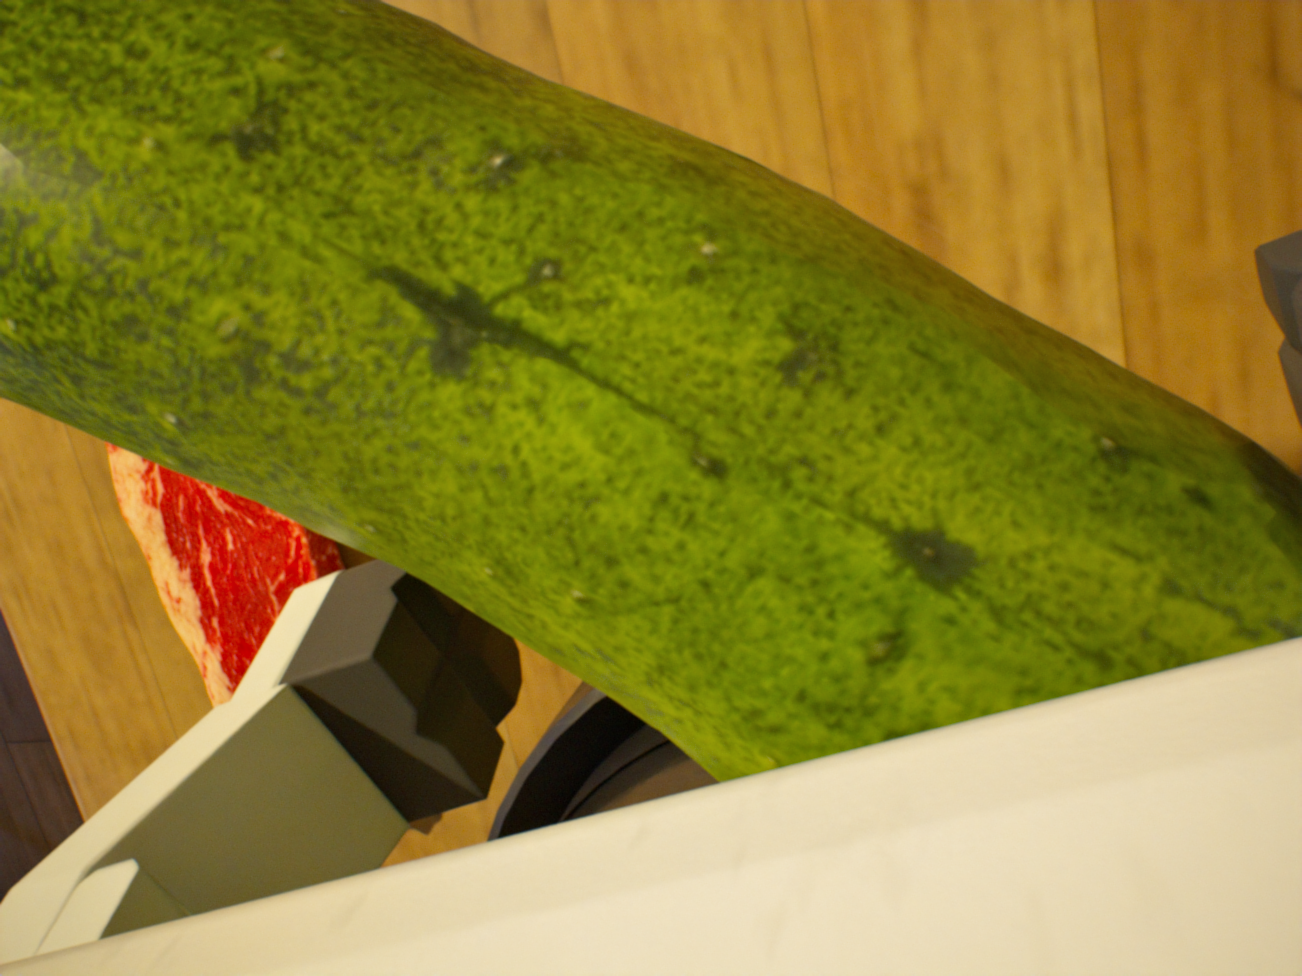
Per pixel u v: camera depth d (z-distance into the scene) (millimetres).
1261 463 86
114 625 280
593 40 205
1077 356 87
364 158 78
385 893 58
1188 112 185
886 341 79
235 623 257
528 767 233
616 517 78
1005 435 78
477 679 110
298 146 78
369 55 82
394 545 86
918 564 75
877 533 75
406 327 77
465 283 77
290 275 77
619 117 88
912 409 78
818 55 196
